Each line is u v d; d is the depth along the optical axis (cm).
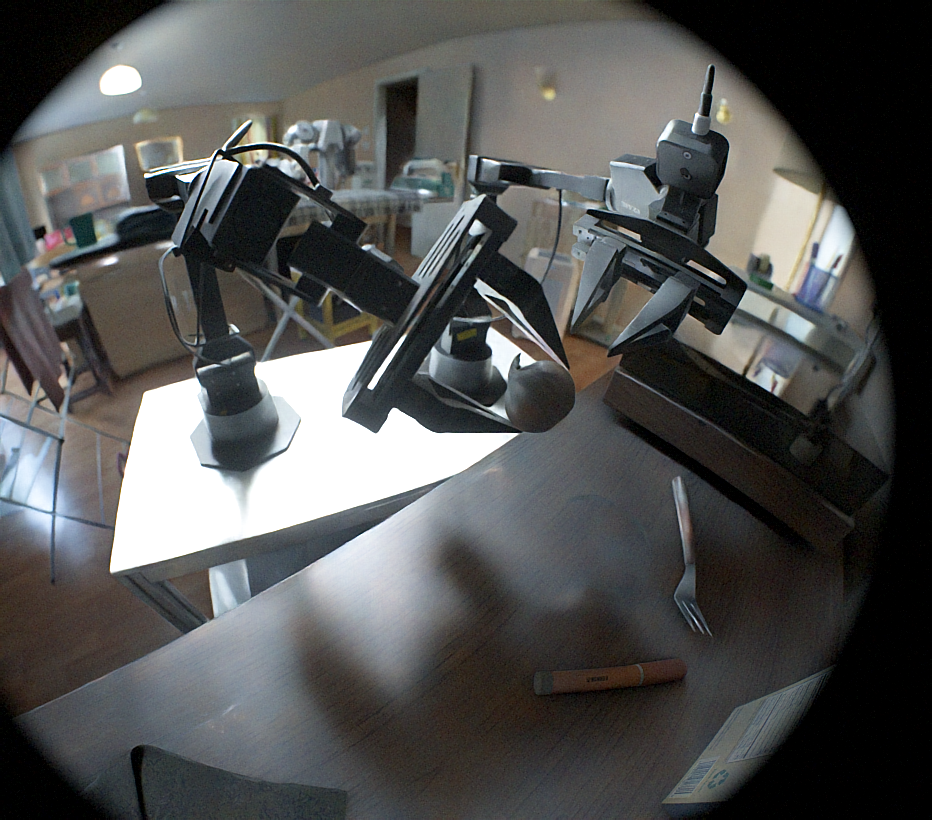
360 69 310.4
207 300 46.2
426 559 28.5
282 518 49.0
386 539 29.9
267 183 14.9
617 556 28.4
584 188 33.8
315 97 392.7
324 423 65.2
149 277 157.8
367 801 15.0
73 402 153.0
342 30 198.8
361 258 17.6
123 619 82.2
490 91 225.9
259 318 216.6
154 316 170.9
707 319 21.8
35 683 59.8
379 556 28.6
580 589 26.2
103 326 153.2
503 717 19.1
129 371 180.7
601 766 15.8
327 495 52.7
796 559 25.9
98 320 149.7
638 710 18.3
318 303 19.5
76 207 342.2
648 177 25.8
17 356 63.0
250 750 16.6
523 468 36.7
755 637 20.7
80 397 154.8
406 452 60.3
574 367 203.0
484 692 20.4
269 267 197.3
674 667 18.9
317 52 249.0
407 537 30.1
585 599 25.5
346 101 354.0
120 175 360.3
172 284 168.6
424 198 103.3
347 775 16.1
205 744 16.3
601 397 47.7
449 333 67.0
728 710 16.8
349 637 23.3
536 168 40.1
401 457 59.3
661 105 144.3
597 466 37.1
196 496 50.8
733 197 141.5
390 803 14.9
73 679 64.8
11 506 104.2
